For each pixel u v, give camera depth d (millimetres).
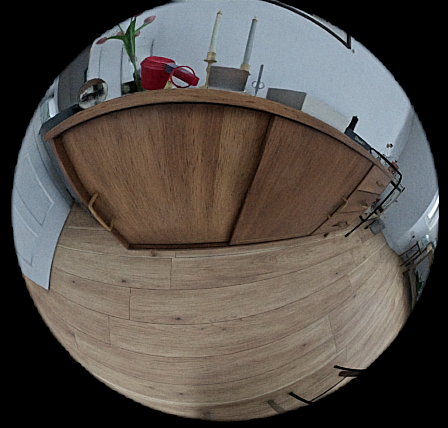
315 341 427
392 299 444
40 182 322
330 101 457
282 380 261
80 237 636
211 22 158
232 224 515
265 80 409
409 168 573
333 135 212
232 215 466
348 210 569
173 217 426
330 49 182
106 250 650
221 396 194
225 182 343
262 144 269
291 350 410
